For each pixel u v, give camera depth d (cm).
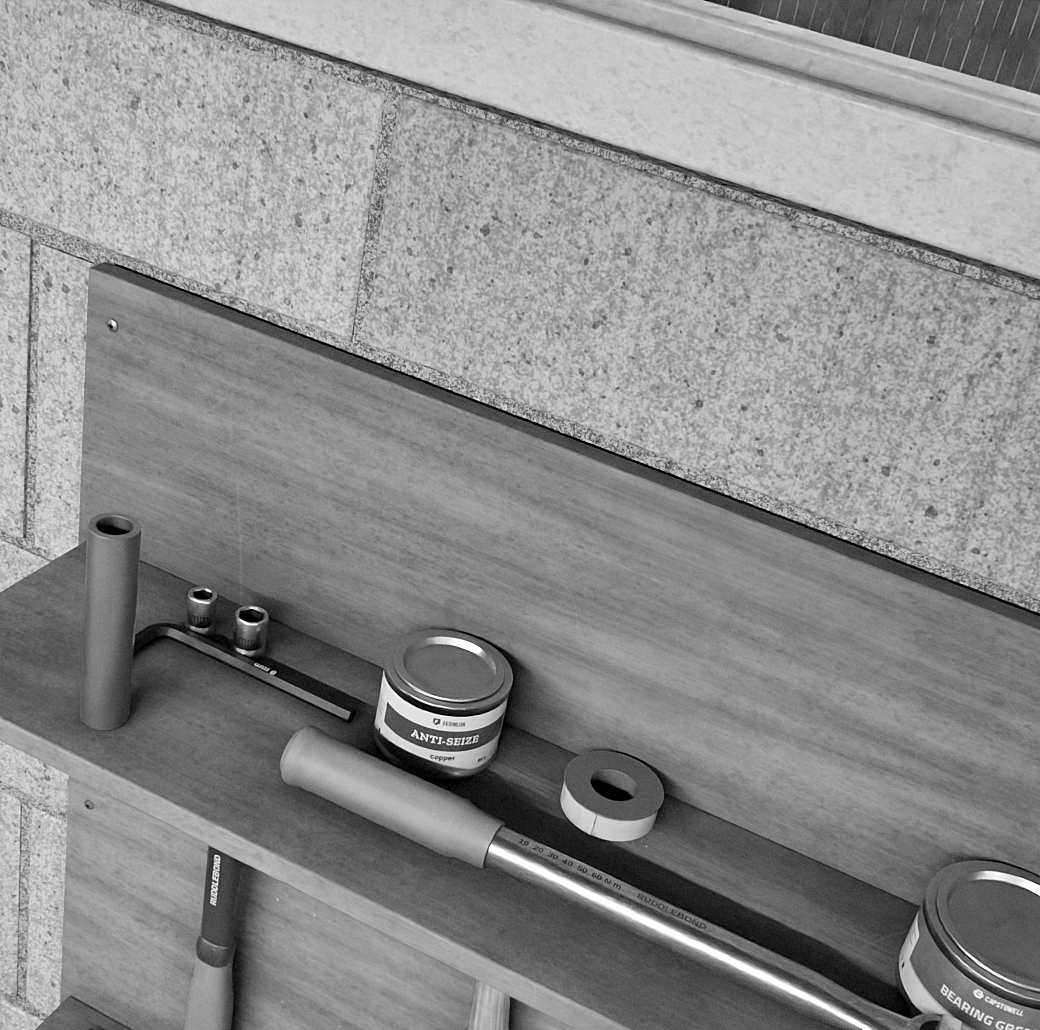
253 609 84.3
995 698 71.2
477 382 78.5
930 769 74.2
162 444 86.9
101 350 86.0
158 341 84.0
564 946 70.1
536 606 80.3
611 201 71.3
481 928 70.1
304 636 87.7
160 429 86.5
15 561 99.2
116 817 102.3
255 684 82.8
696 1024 67.5
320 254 79.5
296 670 84.7
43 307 89.0
